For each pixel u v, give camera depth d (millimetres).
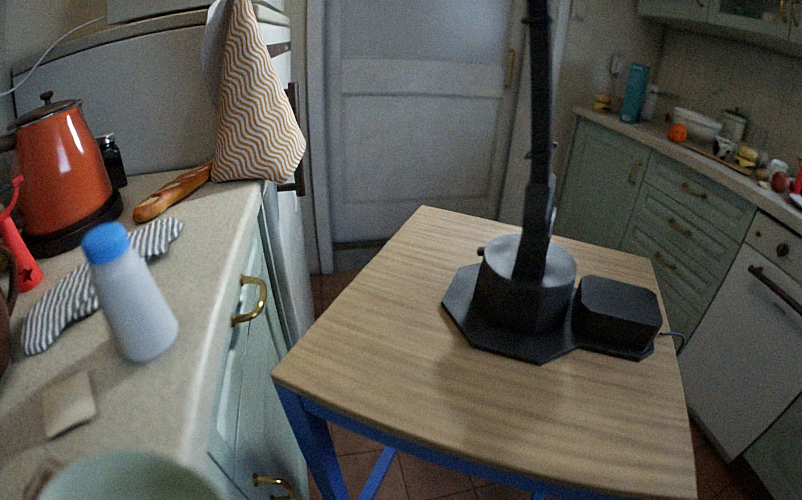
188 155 599
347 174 1890
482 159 2059
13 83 368
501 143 2023
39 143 283
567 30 1483
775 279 781
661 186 1224
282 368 374
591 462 297
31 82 392
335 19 1455
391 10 1512
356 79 1633
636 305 428
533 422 340
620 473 284
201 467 198
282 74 827
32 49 417
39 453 133
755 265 851
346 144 1803
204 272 348
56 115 298
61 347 222
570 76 1614
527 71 1739
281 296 825
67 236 338
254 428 477
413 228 666
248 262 608
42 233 316
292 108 644
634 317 408
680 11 1194
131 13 466
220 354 293
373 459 1017
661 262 1206
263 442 491
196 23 485
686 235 1133
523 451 311
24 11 339
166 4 486
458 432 328
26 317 219
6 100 365
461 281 525
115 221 419
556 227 1952
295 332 896
